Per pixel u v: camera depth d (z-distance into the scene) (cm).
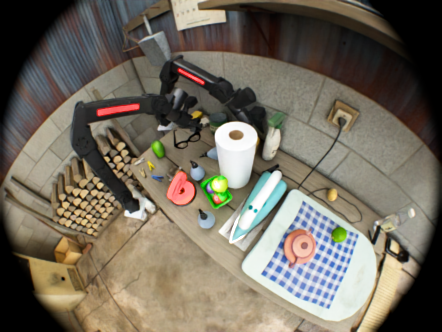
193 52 53.1
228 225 47.5
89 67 65.3
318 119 40.7
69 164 88.6
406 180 22.3
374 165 32.3
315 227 40.5
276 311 74.4
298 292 29.5
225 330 68.9
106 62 74.3
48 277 44.7
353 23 8.6
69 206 77.3
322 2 7.8
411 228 23.3
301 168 57.9
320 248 36.1
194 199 54.5
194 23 39.1
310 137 48.1
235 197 53.6
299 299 28.1
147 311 77.7
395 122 19.3
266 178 47.5
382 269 28.5
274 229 42.5
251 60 41.3
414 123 13.7
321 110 37.6
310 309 25.1
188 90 78.1
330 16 10.8
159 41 51.0
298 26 23.2
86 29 42.4
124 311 74.2
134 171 65.1
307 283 30.6
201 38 44.5
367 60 16.8
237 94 44.8
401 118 17.0
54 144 68.8
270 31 28.4
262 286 34.9
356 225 39.7
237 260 40.8
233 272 38.6
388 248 32.3
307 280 31.2
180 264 105.1
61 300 42.9
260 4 14.7
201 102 79.1
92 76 72.4
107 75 82.2
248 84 50.5
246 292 88.0
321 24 18.7
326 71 27.6
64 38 33.2
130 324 66.5
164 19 43.8
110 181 36.0
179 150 69.8
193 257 108.4
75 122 19.7
